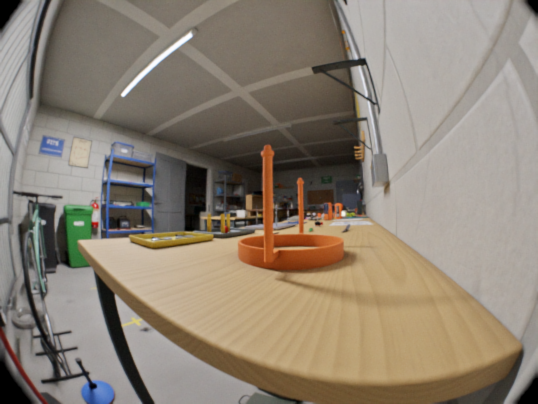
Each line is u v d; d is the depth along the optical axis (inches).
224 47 58.16
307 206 265.46
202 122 121.35
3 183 17.76
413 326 2.82
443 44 3.18
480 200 3.25
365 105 35.92
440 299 3.49
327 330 3.42
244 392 21.82
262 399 18.94
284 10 42.34
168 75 68.93
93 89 60.23
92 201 88.69
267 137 154.96
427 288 4.39
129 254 9.22
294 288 6.06
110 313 10.12
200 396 19.24
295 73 76.03
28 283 10.29
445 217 5.70
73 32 23.86
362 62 20.52
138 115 98.21
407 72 7.44
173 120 113.18
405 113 9.86
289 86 86.32
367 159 56.13
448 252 5.21
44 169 56.04
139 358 24.63
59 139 64.09
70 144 72.22
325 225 34.82
